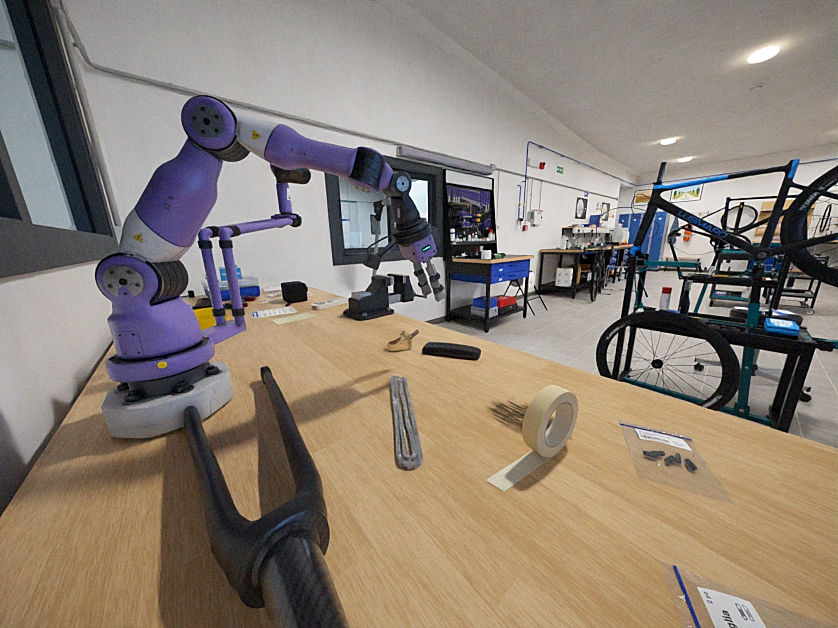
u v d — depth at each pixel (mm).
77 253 746
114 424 368
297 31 2202
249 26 2006
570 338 3128
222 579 217
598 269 4920
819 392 1984
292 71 2222
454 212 3615
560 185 5552
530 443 313
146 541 247
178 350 396
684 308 1844
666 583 208
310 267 2559
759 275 1508
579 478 298
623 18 2762
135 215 350
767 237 1479
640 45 3108
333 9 2347
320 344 707
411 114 3010
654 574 214
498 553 229
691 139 5646
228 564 191
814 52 3187
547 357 2649
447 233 3527
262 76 2100
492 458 328
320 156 387
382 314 948
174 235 369
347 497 283
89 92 1549
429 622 190
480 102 3679
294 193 2371
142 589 213
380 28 2636
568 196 5870
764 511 260
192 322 424
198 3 1821
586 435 362
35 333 496
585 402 434
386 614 194
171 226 363
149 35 1705
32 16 1017
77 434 390
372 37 2600
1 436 368
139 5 1662
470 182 3743
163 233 360
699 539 237
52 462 341
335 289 2755
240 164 2096
